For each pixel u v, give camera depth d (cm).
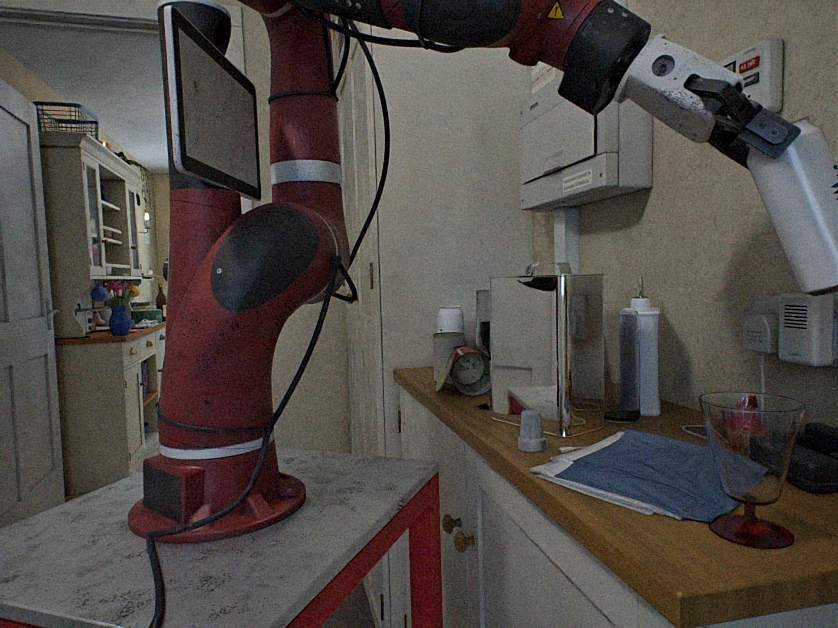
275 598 52.3
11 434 245.9
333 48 215.6
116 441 325.5
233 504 63.0
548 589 71.9
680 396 105.9
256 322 66.1
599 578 58.4
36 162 284.9
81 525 69.7
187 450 67.0
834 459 63.9
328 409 222.9
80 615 50.9
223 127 70.5
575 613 65.4
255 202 212.2
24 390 260.8
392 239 153.6
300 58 85.0
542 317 87.5
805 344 72.9
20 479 249.9
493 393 97.4
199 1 66.7
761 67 82.2
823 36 76.4
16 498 248.4
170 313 68.9
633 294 118.4
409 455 150.0
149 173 620.1
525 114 141.7
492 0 54.4
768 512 58.7
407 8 57.4
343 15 63.7
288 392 71.4
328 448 223.8
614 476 66.0
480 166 158.1
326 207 85.9
